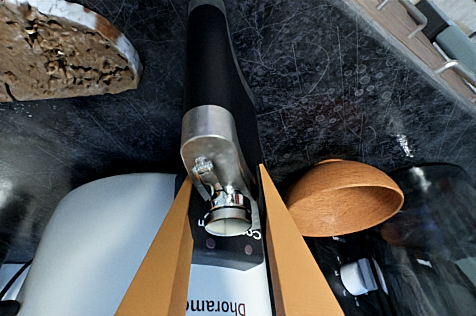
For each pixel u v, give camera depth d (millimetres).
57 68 182
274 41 191
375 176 254
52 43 171
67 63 181
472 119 269
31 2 158
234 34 185
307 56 202
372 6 479
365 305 380
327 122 259
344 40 193
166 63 199
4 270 484
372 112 252
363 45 198
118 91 196
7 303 219
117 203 245
